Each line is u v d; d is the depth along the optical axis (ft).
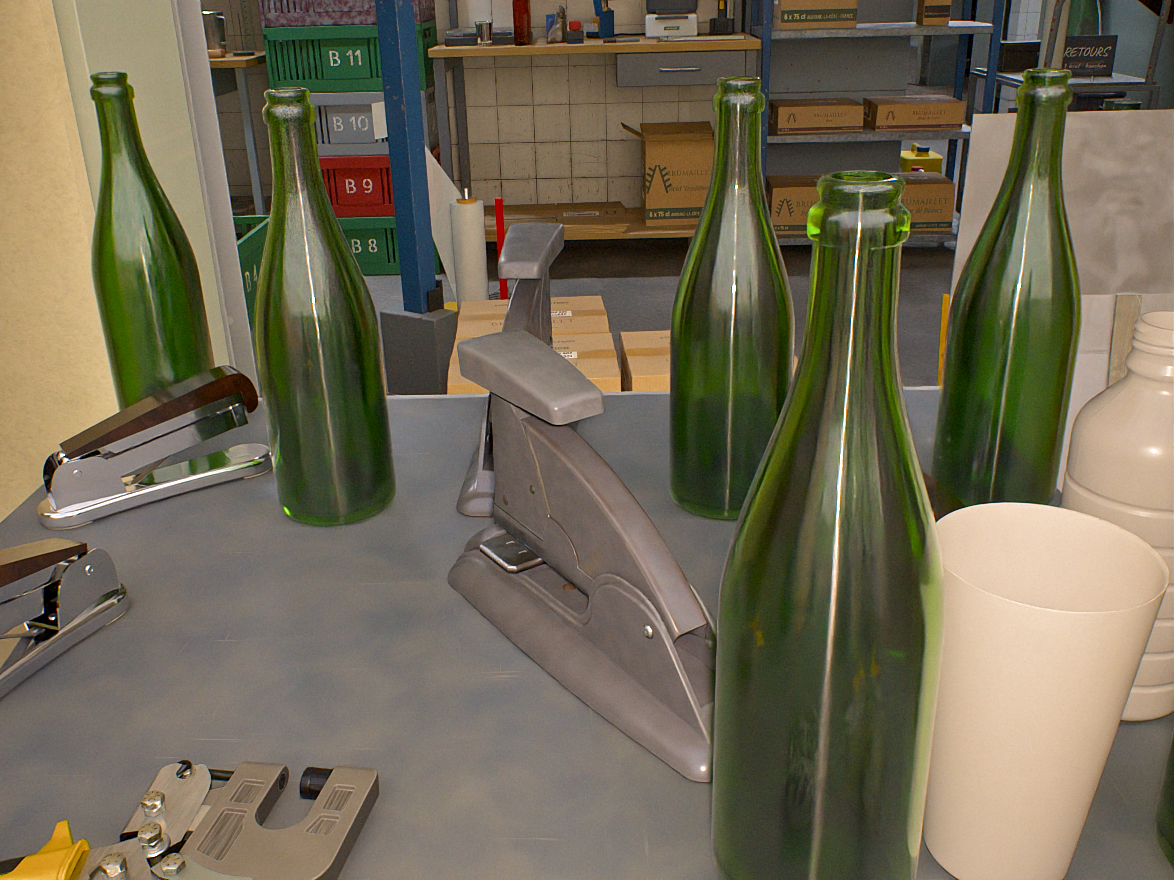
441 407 3.294
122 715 1.946
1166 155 5.548
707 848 1.615
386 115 9.363
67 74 3.533
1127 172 5.590
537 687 1.990
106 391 3.861
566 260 15.173
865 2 14.950
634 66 13.051
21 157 3.544
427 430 3.130
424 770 1.790
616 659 1.939
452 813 1.697
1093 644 1.299
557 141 15.257
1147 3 19.760
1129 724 1.851
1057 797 1.419
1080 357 5.978
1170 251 5.769
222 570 2.416
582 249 15.751
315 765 1.809
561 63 14.848
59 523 2.603
